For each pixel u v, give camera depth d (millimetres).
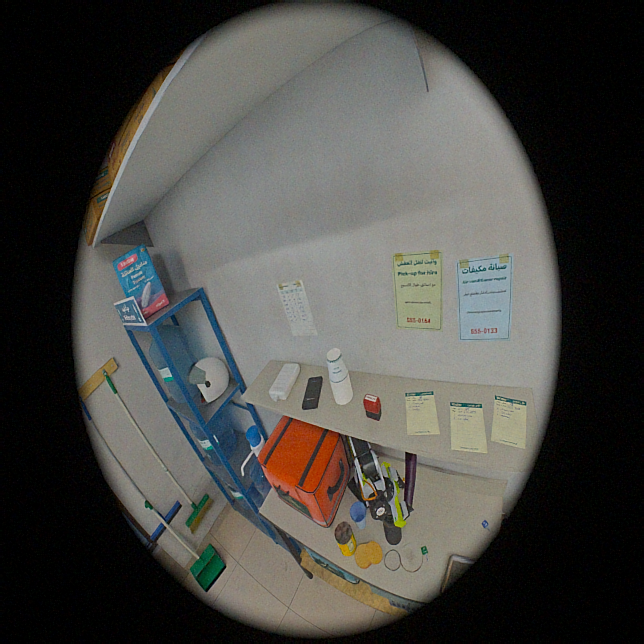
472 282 562
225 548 1796
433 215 550
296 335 1018
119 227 1148
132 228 1286
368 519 932
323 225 723
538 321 501
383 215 615
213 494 1950
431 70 418
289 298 941
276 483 997
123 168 560
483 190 468
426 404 685
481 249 520
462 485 858
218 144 796
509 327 551
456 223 529
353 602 1275
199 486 1837
